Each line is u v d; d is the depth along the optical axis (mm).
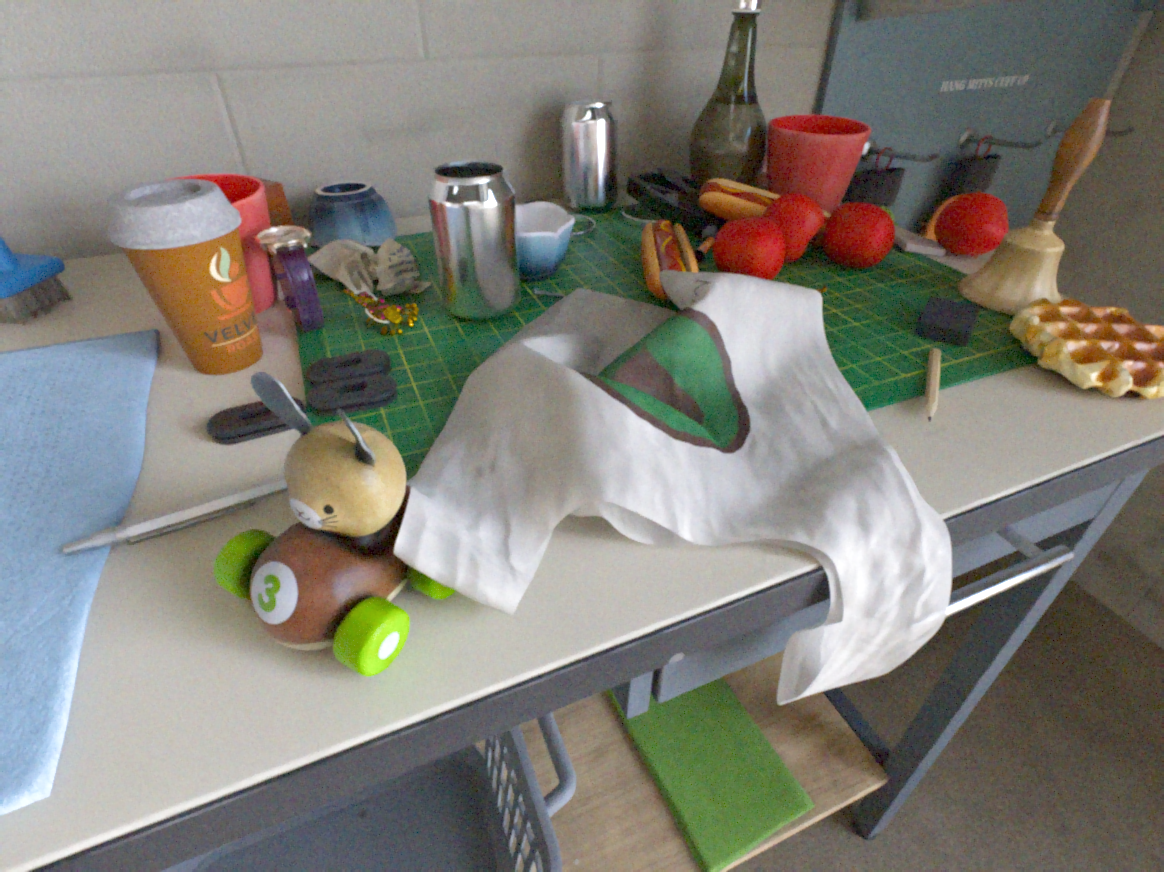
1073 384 449
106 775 231
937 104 940
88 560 307
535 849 646
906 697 1166
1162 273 1107
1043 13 923
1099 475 391
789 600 316
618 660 281
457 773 874
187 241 386
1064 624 1297
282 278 525
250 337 454
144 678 263
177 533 329
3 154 568
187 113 605
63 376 444
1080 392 441
